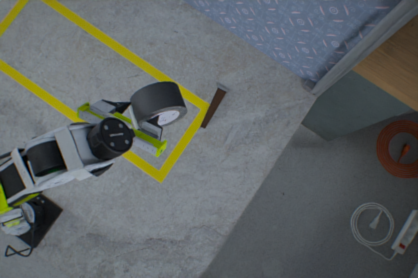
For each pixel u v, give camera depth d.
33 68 1.069
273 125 1.048
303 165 1.782
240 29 1.032
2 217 0.613
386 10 0.621
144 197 1.021
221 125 1.048
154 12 1.092
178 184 1.026
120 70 1.069
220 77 1.066
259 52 1.076
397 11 0.570
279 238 1.737
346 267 1.720
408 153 1.790
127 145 0.518
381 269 1.719
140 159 1.035
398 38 0.943
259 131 1.046
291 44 0.928
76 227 1.010
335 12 0.709
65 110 1.053
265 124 1.048
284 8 0.804
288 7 0.791
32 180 0.502
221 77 1.066
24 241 0.990
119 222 1.012
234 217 1.014
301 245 1.732
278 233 1.740
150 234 1.008
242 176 1.029
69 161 0.477
